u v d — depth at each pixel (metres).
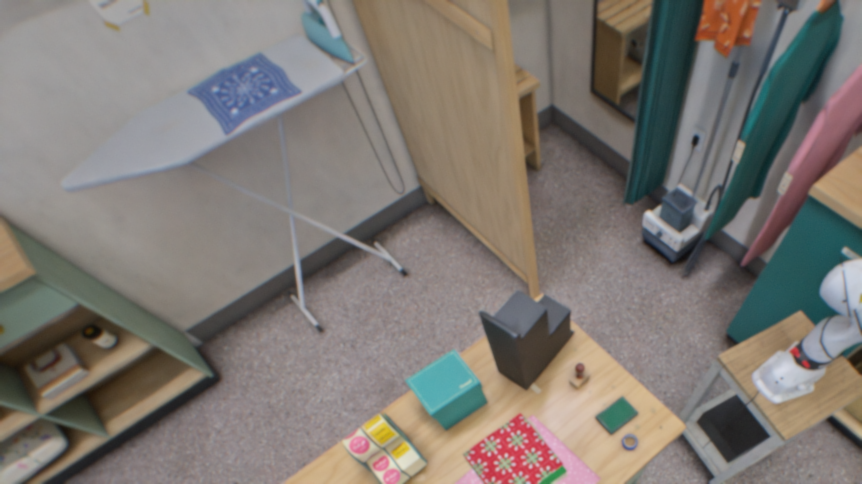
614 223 2.343
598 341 2.100
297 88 1.417
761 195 1.894
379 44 1.648
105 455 1.956
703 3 1.534
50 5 1.178
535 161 2.439
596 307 2.166
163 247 1.753
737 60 1.516
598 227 2.336
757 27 1.491
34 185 1.396
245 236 1.929
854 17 1.287
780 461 1.879
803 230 1.382
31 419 1.632
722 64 1.658
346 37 1.658
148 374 1.982
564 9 2.033
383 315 2.179
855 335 0.984
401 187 2.263
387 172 2.153
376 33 1.609
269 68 1.454
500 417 0.968
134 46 1.327
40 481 1.826
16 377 1.670
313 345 2.130
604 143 2.405
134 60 1.348
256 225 1.926
